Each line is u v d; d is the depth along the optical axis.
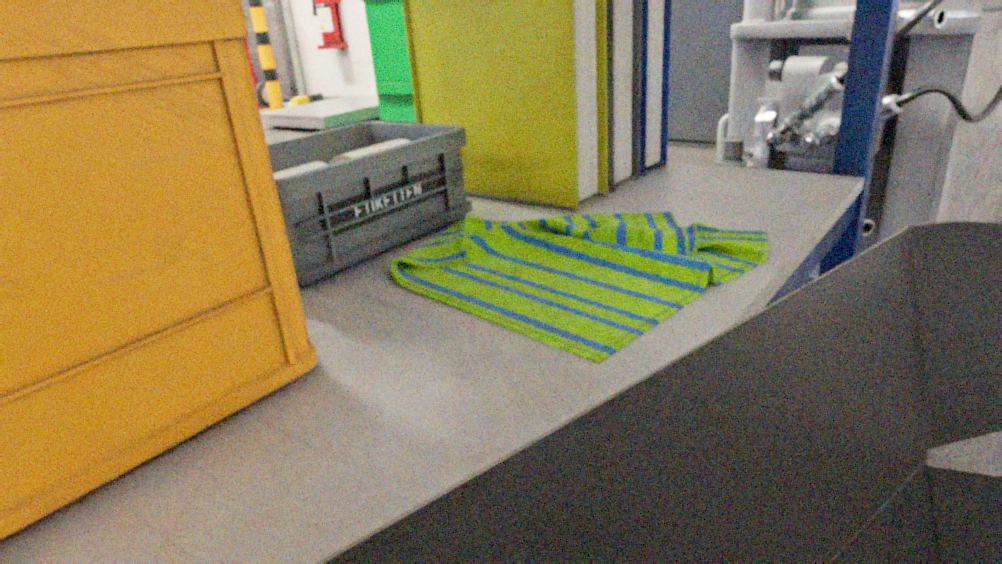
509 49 0.828
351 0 4.174
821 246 0.782
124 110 0.361
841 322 0.240
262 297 0.454
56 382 0.360
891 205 1.172
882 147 1.205
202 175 0.403
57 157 0.339
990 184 1.302
